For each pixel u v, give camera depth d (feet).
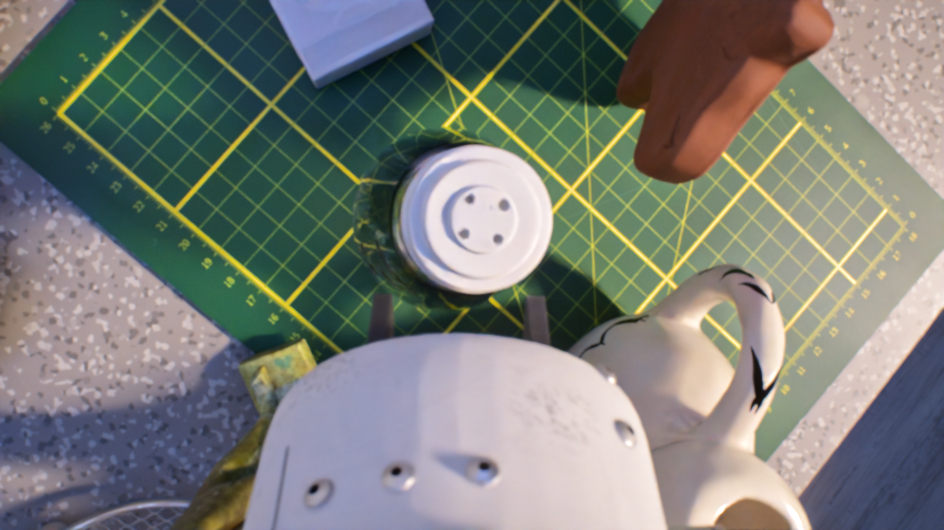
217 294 0.890
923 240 1.006
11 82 0.848
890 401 4.277
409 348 0.462
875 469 4.288
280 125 0.889
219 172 0.883
